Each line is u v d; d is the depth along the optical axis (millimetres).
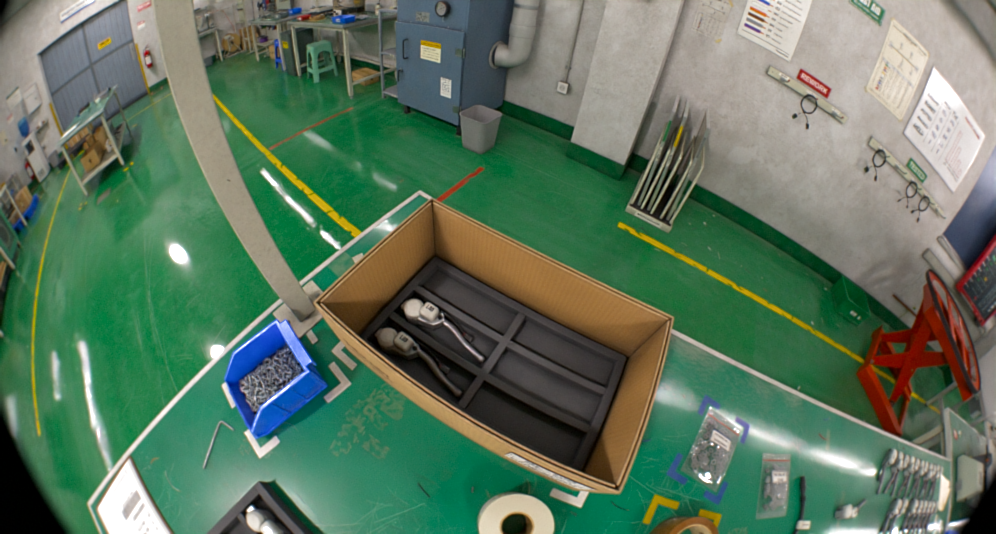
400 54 2234
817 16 1037
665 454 349
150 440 169
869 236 1395
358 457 305
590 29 2004
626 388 377
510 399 396
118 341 654
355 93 2919
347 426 334
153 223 1273
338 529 218
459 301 505
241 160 1909
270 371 335
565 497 303
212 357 892
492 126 2190
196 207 1480
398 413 366
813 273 1832
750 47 1451
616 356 446
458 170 2118
